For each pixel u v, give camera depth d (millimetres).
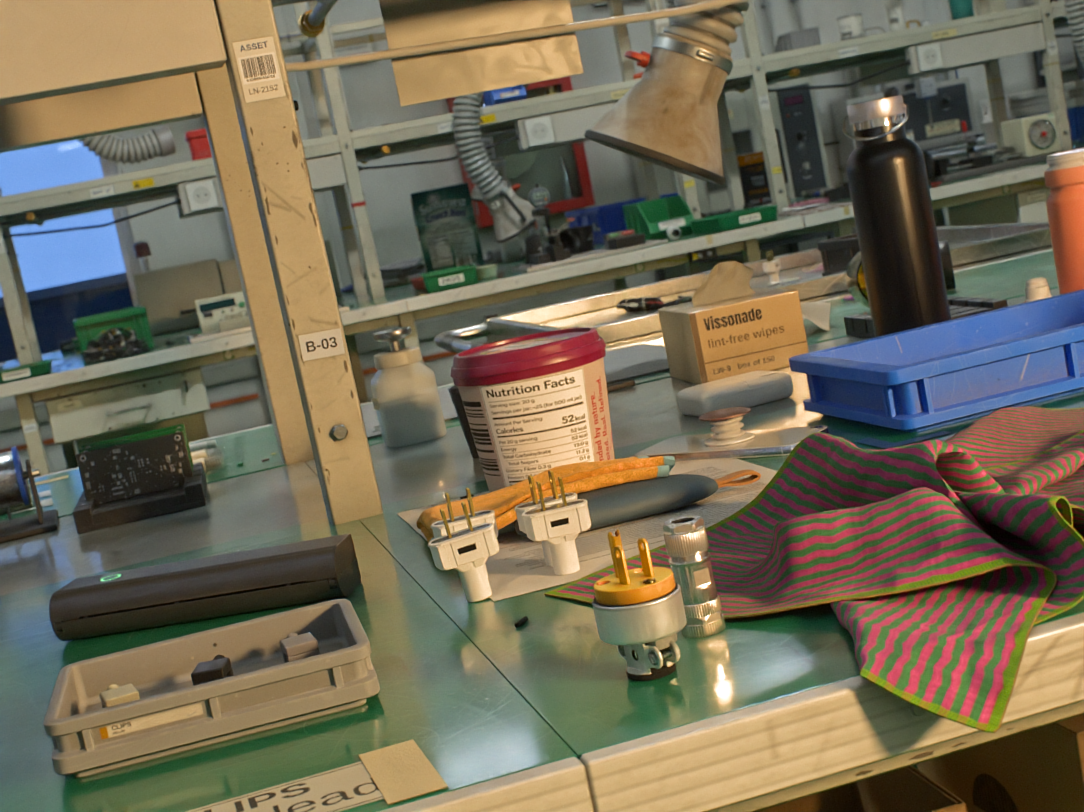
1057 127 5376
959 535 729
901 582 727
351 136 4798
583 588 872
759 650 708
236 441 1880
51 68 1140
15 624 1084
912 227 1484
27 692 892
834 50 5151
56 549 1367
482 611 872
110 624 980
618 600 686
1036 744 1785
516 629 822
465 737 670
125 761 722
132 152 4780
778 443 1148
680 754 621
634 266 4606
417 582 973
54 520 1497
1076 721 1729
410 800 610
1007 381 1137
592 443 1128
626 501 1008
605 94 4979
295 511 1319
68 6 1139
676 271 8381
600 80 8194
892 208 1482
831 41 8483
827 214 4670
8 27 1130
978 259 2268
